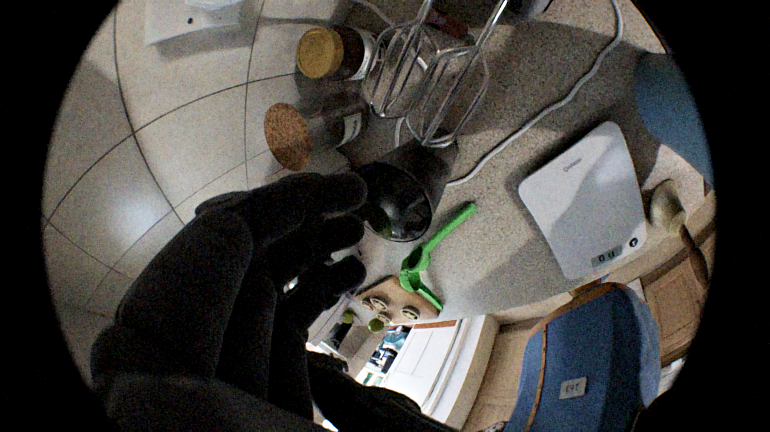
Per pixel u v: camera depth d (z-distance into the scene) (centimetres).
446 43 16.9
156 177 13.7
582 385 14.0
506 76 15.9
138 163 10.1
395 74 10.5
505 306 36.9
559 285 26.2
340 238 7.8
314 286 7.5
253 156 29.9
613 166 11.8
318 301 7.4
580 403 11.3
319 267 8.6
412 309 52.1
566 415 12.0
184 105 12.1
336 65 16.1
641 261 55.4
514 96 16.8
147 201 13.8
